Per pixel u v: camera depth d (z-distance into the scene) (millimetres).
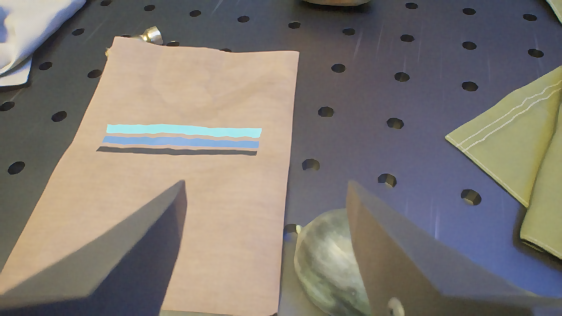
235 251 223
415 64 328
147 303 97
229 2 404
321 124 294
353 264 177
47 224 245
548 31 344
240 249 224
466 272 78
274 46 355
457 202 247
